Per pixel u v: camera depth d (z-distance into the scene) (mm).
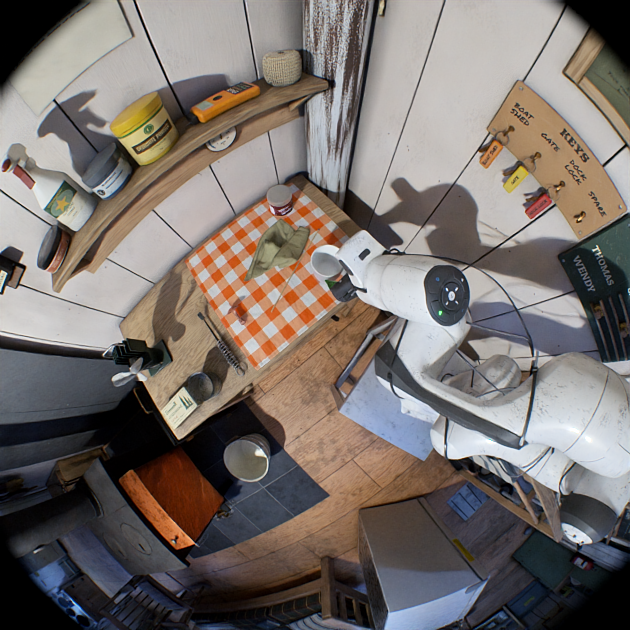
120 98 155
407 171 511
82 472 759
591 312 244
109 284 461
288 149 572
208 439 1209
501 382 344
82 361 492
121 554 347
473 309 653
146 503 470
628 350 157
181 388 563
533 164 217
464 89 220
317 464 1203
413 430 683
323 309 611
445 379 501
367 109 434
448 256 611
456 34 126
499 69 135
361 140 547
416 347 293
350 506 1143
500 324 571
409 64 249
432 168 439
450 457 339
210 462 1177
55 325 343
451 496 1140
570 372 132
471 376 412
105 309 503
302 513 1128
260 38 210
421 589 390
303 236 640
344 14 156
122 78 124
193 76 219
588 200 156
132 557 356
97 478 441
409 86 298
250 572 975
